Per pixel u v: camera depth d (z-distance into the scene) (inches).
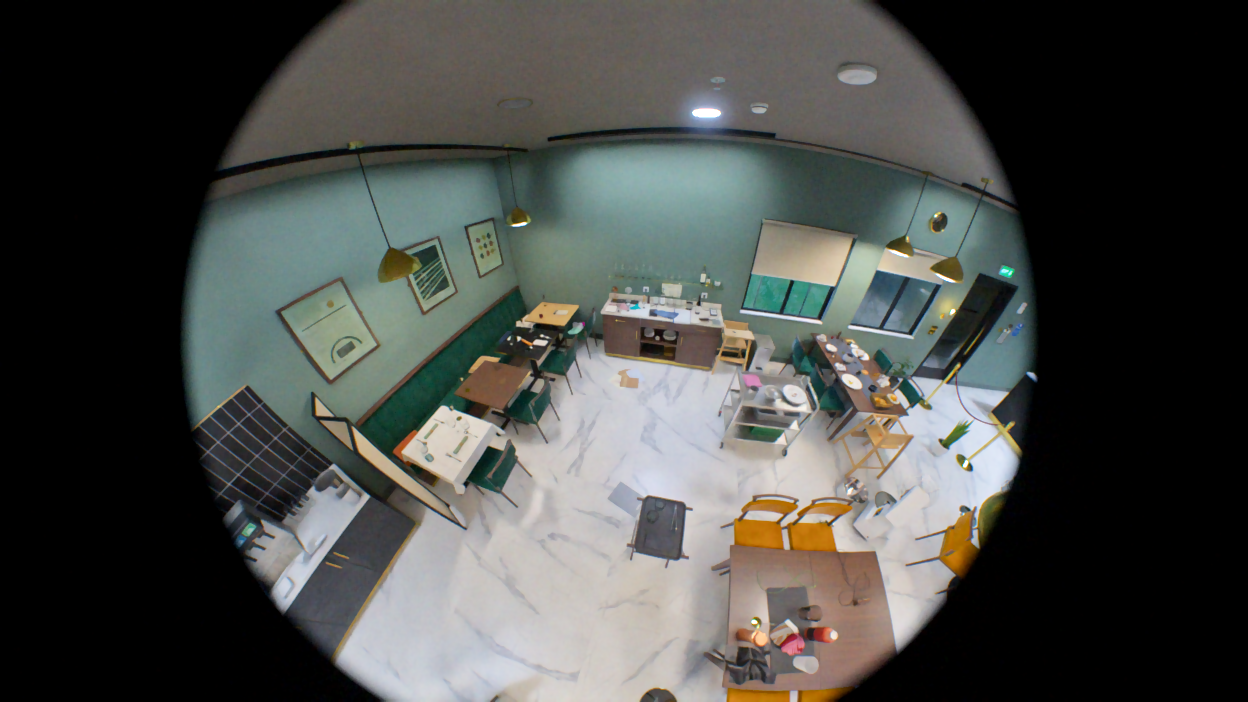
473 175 114.87
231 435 33.07
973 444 75.97
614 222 132.11
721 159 99.22
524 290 177.25
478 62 23.58
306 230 50.70
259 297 40.91
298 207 46.64
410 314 95.86
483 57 22.61
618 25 19.07
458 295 122.59
